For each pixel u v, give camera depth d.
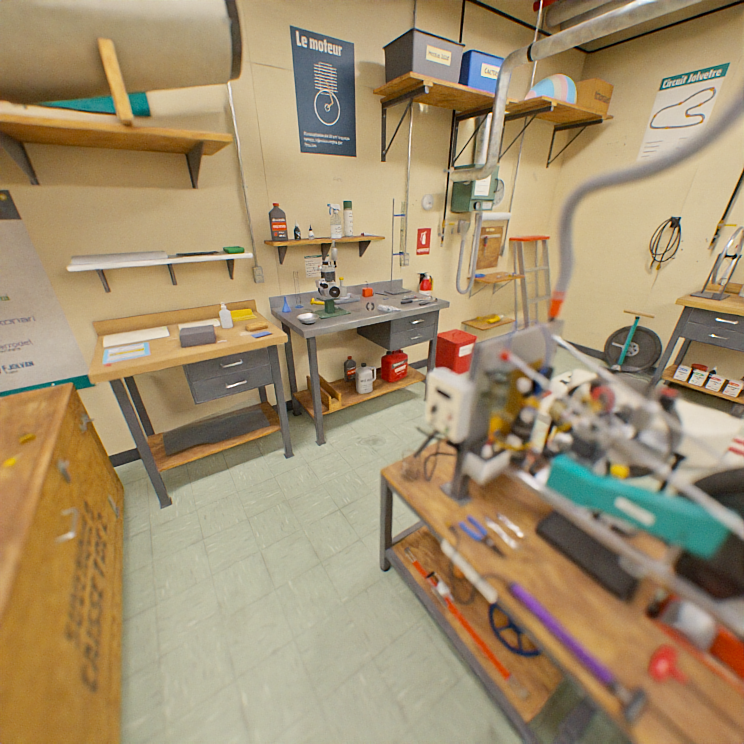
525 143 3.116
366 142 2.289
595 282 3.535
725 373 2.876
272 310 2.317
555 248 3.787
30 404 1.373
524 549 0.989
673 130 2.760
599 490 0.839
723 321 2.372
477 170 2.366
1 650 0.640
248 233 2.096
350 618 1.377
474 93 2.123
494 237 3.347
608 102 2.945
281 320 2.202
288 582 1.510
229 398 2.449
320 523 1.791
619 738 1.064
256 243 2.144
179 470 2.156
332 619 1.374
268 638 1.314
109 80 1.146
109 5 1.034
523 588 0.888
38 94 1.187
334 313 2.197
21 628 0.713
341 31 1.958
